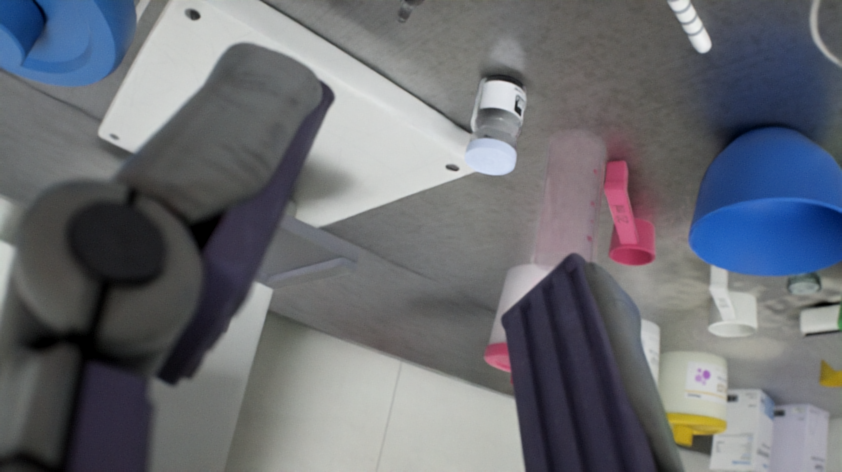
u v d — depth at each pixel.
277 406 0.567
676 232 0.450
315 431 0.588
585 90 0.320
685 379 0.739
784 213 0.338
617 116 0.335
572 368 0.068
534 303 0.080
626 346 0.067
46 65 0.180
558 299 0.076
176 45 0.321
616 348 0.066
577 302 0.073
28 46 0.150
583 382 0.064
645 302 0.613
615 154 0.372
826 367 0.660
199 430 0.411
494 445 0.739
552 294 0.079
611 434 0.056
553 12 0.271
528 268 0.581
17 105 0.434
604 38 0.278
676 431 0.747
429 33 0.306
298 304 0.582
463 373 0.702
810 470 0.900
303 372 0.592
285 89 0.056
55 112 0.456
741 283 0.511
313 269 0.378
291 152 0.052
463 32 0.300
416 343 0.665
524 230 0.512
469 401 0.724
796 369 0.740
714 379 0.732
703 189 0.311
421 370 0.686
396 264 0.667
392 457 0.640
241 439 0.537
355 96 0.338
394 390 0.658
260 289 0.463
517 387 0.075
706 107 0.304
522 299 0.083
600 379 0.063
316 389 0.598
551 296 0.078
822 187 0.256
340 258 0.355
